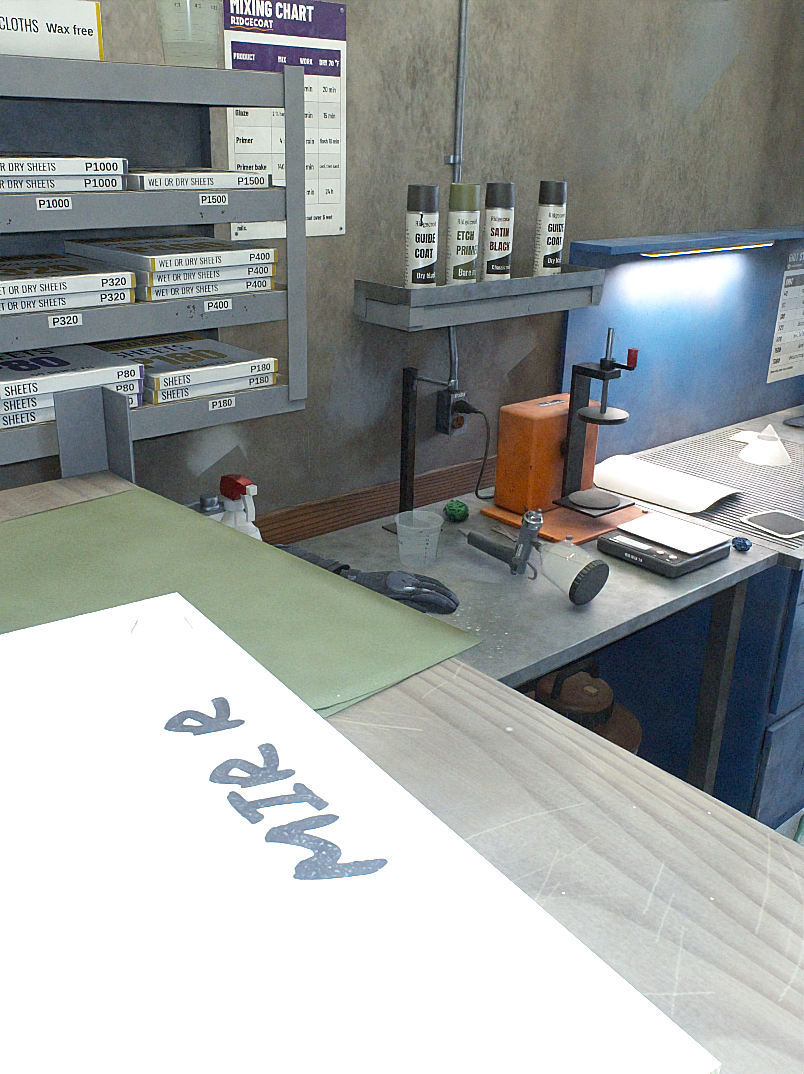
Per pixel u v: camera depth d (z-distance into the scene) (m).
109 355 1.630
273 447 2.185
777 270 3.242
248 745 0.277
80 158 1.421
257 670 0.316
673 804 0.385
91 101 1.706
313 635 0.503
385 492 2.390
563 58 2.411
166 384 1.612
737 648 2.474
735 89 2.891
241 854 0.260
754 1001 0.298
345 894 0.224
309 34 1.949
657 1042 0.190
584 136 2.538
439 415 2.469
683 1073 0.184
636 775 0.402
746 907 0.335
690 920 0.328
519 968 0.199
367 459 2.376
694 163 2.866
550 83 2.408
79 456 0.725
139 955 0.280
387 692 0.456
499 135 2.349
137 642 0.329
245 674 0.313
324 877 0.229
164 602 0.359
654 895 0.339
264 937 0.249
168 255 1.551
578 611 1.965
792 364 3.485
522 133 2.395
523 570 2.095
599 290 2.439
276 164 1.985
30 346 1.445
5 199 1.364
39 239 1.717
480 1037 0.190
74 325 1.479
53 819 0.306
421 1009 0.200
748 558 2.234
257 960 0.250
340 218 2.122
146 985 0.273
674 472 2.727
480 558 2.196
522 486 2.380
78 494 0.687
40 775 0.308
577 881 0.344
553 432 2.355
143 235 1.837
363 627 0.512
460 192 2.129
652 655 2.677
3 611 0.510
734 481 2.797
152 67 1.443
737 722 2.523
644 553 2.154
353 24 2.008
